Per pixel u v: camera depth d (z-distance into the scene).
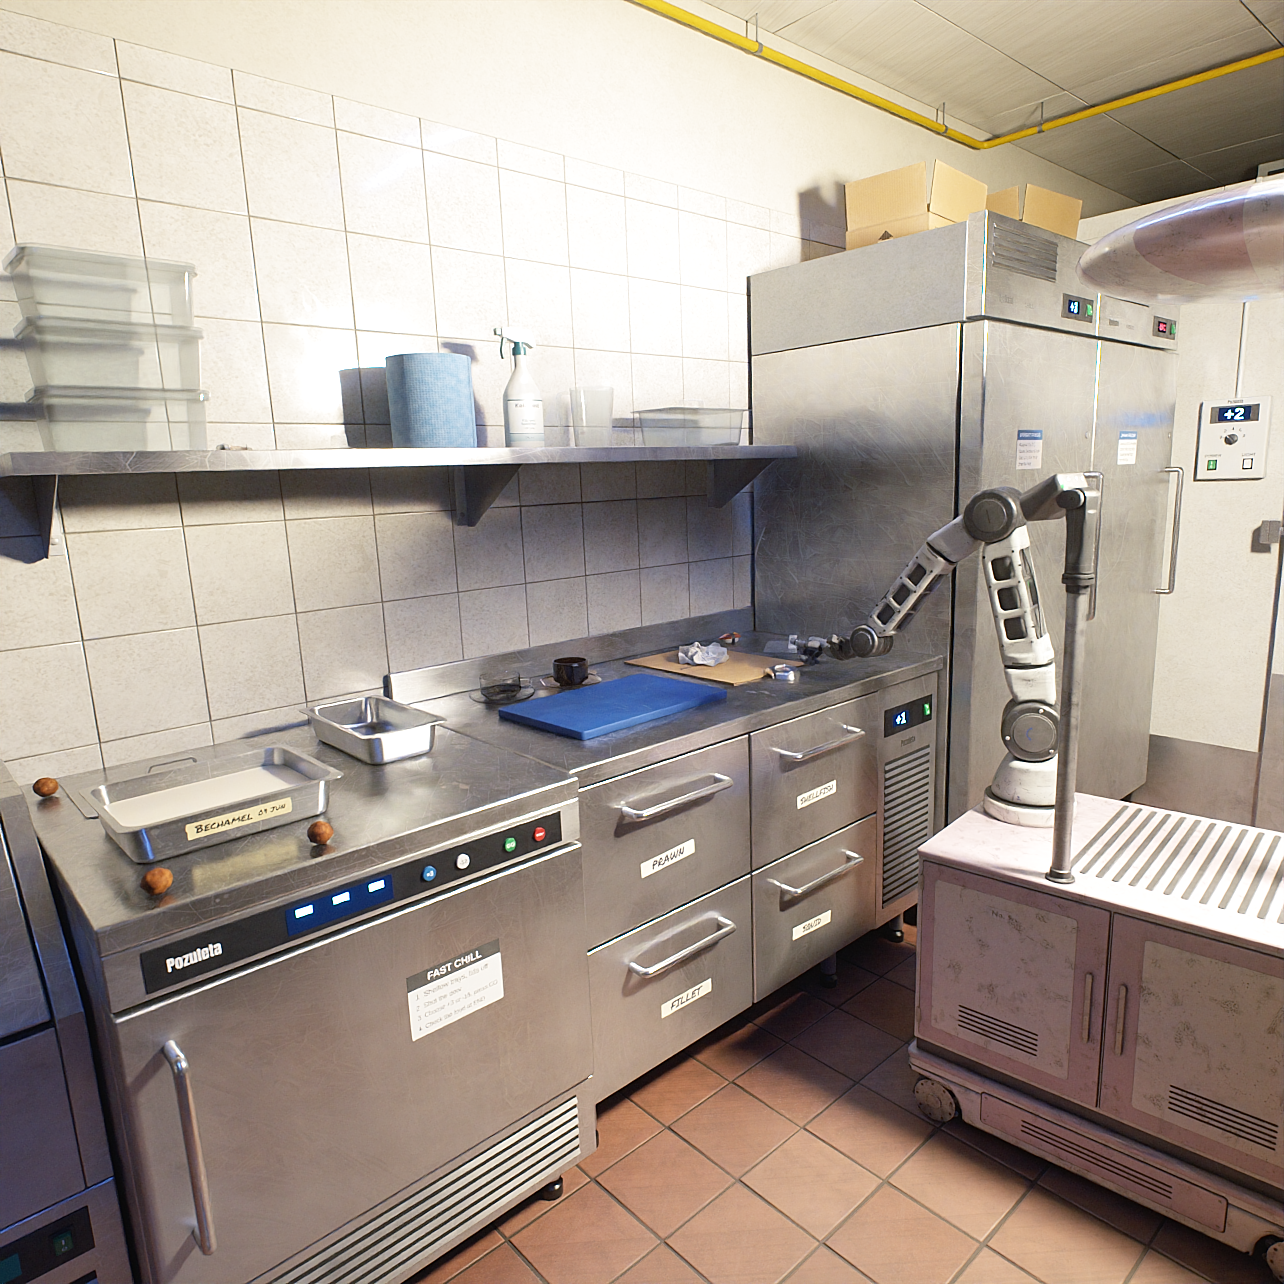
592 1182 1.774
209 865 1.249
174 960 1.143
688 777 1.823
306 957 1.260
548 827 1.531
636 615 2.619
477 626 2.257
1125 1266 1.545
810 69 2.742
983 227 2.180
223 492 1.813
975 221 2.192
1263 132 3.693
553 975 1.576
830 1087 2.020
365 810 1.438
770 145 2.753
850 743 2.205
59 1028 1.198
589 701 2.014
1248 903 1.527
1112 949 1.573
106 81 1.596
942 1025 1.832
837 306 2.521
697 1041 2.201
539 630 2.389
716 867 1.918
